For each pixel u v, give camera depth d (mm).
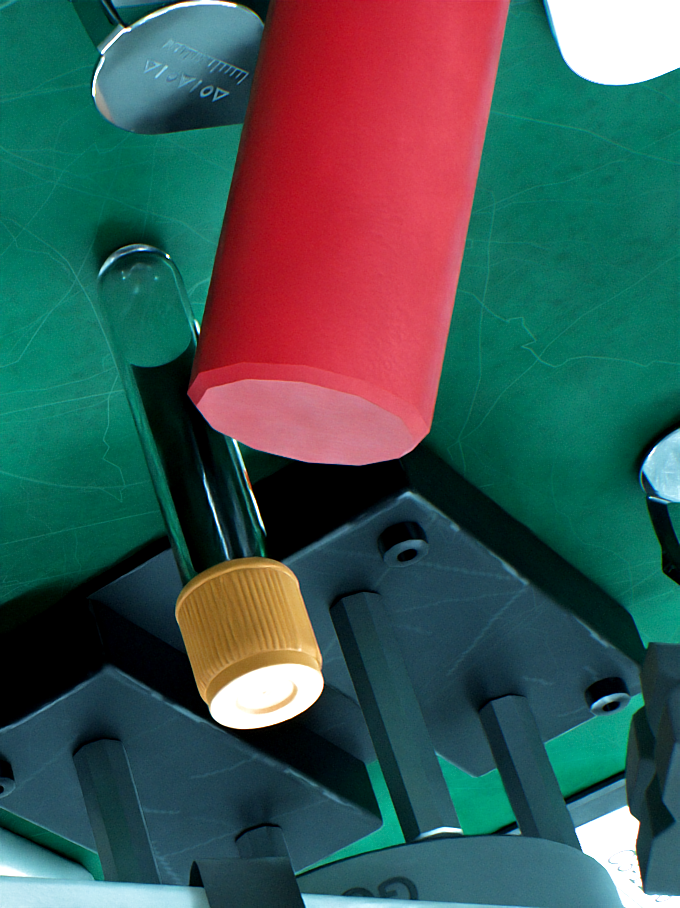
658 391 456
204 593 357
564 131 395
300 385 198
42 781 488
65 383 420
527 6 371
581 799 575
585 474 473
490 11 209
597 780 574
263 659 350
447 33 205
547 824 482
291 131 204
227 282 204
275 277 200
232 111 341
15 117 368
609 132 397
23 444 431
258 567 357
